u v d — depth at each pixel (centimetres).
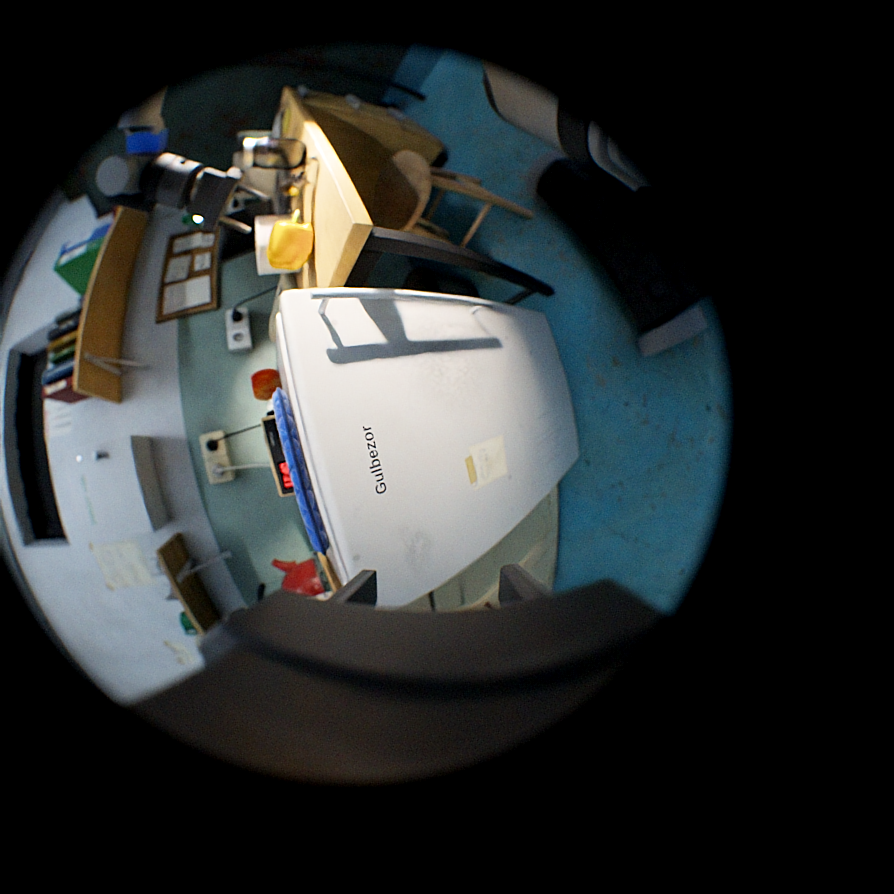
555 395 46.5
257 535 68.8
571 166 16.5
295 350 25.9
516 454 36.7
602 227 19.8
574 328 47.2
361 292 24.8
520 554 47.2
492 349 38.1
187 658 45.0
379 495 26.6
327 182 23.4
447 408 31.9
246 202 83.3
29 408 42.8
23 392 39.4
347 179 22.1
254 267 81.1
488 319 39.3
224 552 63.2
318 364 26.4
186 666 43.3
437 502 29.2
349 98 35.2
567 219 26.8
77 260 33.4
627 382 34.5
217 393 71.3
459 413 32.6
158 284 65.8
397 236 27.3
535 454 39.3
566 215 26.2
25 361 39.7
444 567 28.4
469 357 35.2
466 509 30.9
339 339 27.7
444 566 28.4
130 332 60.5
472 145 44.3
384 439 27.8
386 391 28.8
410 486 28.2
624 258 18.7
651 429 28.3
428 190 38.8
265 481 72.9
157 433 61.8
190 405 67.4
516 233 52.5
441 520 29.1
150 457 57.7
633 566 27.3
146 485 50.9
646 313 18.4
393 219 52.9
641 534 27.8
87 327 37.3
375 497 26.4
